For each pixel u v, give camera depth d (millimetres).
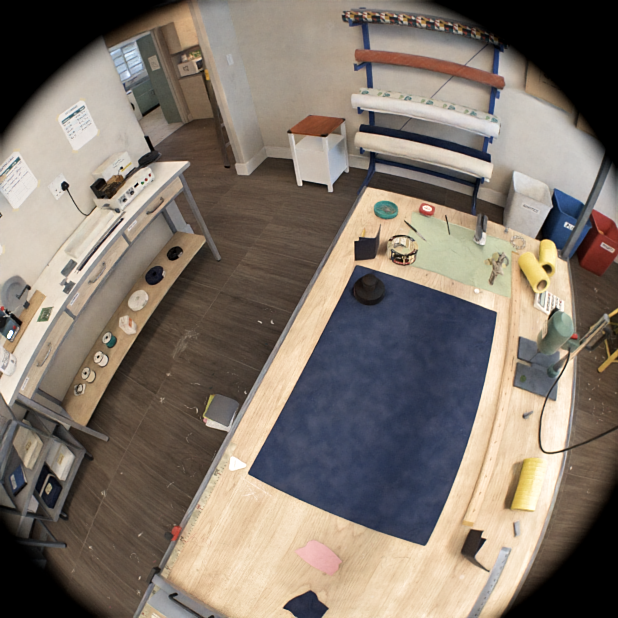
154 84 3805
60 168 1284
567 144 1471
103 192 1426
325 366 922
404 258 1040
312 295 1061
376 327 961
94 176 1457
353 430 818
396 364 893
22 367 1091
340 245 1158
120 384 2012
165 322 2220
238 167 2988
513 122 1655
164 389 1948
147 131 4653
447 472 715
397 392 851
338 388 884
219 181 3069
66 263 1401
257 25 1752
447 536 630
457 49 1369
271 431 847
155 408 1888
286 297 2170
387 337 939
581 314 1741
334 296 1047
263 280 2274
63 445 1622
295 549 679
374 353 920
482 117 1660
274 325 2073
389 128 2228
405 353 905
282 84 2310
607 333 520
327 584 615
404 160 2560
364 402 852
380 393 858
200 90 3803
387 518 684
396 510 690
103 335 1852
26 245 1269
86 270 1323
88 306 1873
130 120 1574
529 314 904
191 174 3275
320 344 960
